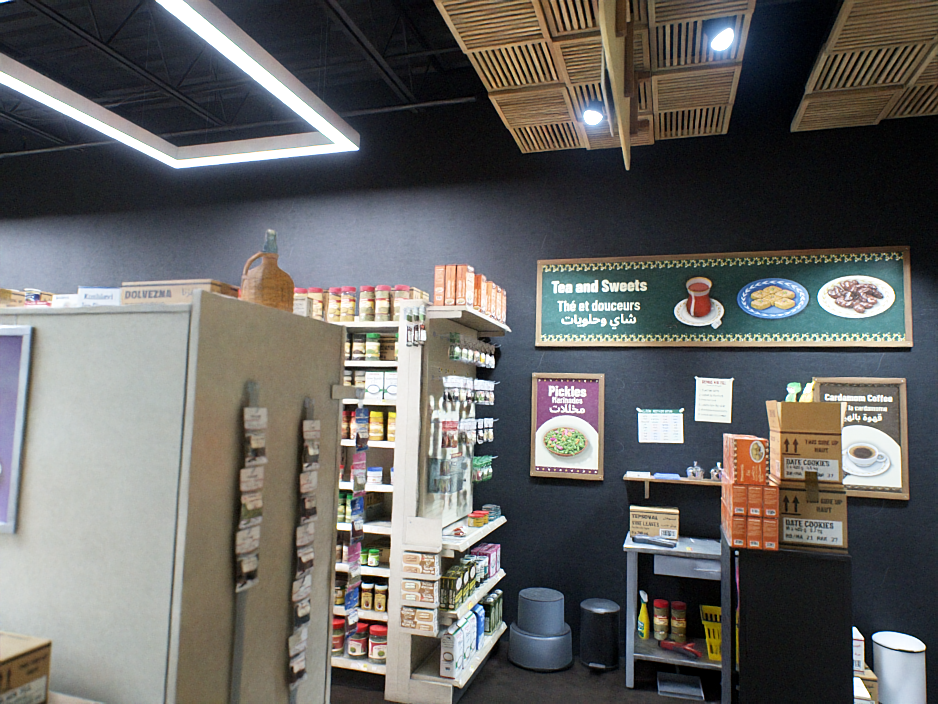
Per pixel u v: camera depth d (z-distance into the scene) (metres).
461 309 3.614
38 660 1.514
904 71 3.484
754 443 2.661
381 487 3.791
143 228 5.742
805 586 2.603
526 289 4.631
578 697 3.616
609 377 4.399
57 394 1.728
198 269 5.520
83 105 3.862
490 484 4.583
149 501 1.606
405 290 3.978
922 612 3.743
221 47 3.082
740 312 4.179
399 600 3.471
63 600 1.660
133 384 1.654
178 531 1.572
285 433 1.971
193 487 1.590
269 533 1.894
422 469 3.624
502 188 4.755
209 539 1.646
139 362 1.655
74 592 1.651
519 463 4.534
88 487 1.668
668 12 2.964
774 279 4.135
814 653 2.573
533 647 3.968
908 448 3.837
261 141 4.394
